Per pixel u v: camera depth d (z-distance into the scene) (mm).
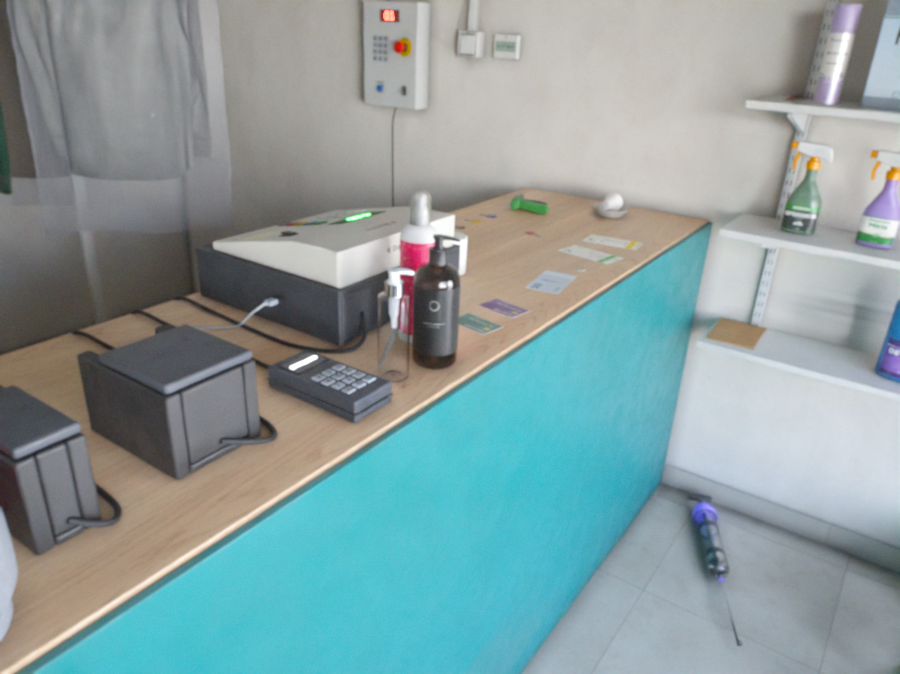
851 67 1762
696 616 1891
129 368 812
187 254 3600
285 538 817
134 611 660
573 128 2228
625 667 1731
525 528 1460
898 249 1721
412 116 2563
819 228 1878
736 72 1913
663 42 1995
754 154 1952
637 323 1718
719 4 1885
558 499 1584
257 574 793
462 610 1302
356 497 915
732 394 2206
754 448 2221
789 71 1842
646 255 1719
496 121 2375
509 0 2215
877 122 1768
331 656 969
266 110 2977
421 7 2341
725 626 1863
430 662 1247
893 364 1764
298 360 1043
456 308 1080
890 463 2004
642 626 1852
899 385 1759
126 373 815
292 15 2734
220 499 798
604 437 1746
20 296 2973
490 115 2381
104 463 852
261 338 1195
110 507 778
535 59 2228
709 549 2056
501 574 1417
